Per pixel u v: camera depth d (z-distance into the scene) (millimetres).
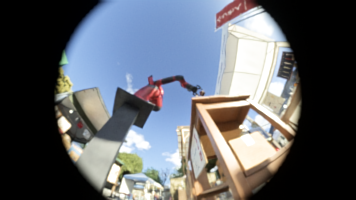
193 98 492
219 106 463
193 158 639
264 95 1642
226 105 468
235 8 770
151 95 660
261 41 1328
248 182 123
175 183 4088
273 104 1369
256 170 138
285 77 1023
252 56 1574
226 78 1848
